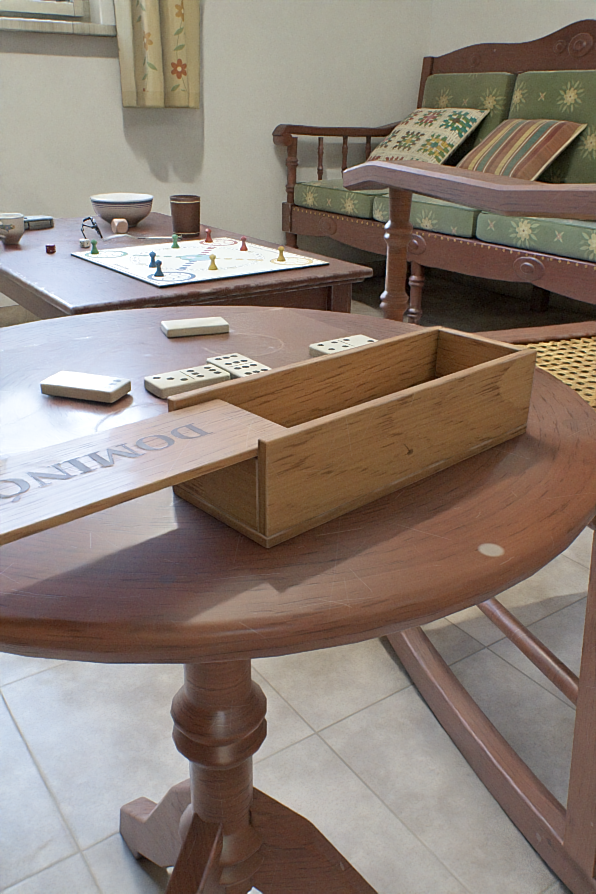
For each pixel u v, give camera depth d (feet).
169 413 1.083
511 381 1.311
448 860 2.700
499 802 2.905
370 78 10.571
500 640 3.813
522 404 1.359
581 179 8.775
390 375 1.403
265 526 1.010
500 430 1.335
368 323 2.076
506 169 8.563
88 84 8.559
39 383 1.604
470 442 1.281
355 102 10.563
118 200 6.029
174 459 0.945
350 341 1.826
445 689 3.245
